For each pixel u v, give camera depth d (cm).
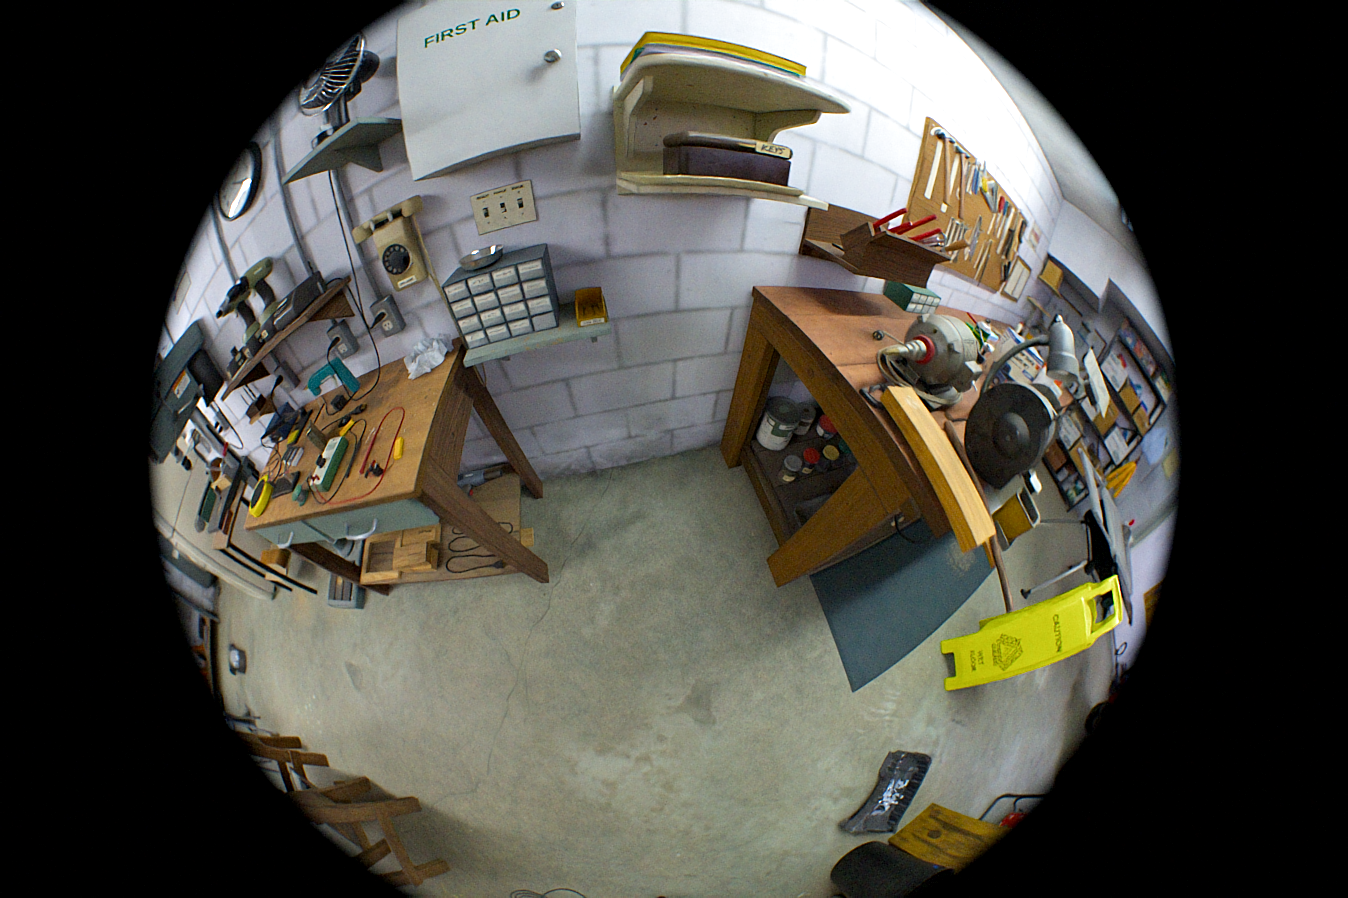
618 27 19.6
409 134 21.2
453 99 19.7
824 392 69.0
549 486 144.8
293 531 40.7
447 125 23.9
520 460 117.6
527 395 102.6
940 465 38.9
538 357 91.7
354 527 48.2
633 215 63.9
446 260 56.8
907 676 82.1
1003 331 107.7
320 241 31.3
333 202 26.2
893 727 68.2
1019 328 101.3
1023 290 102.0
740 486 145.9
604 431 129.7
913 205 62.6
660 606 111.8
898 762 51.4
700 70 20.0
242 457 38.7
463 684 83.7
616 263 74.1
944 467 38.6
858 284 94.5
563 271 71.7
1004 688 56.3
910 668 84.1
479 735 70.5
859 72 25.9
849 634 98.9
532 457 130.4
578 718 82.2
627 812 56.5
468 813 41.9
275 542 40.7
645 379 112.2
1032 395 26.2
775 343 85.8
